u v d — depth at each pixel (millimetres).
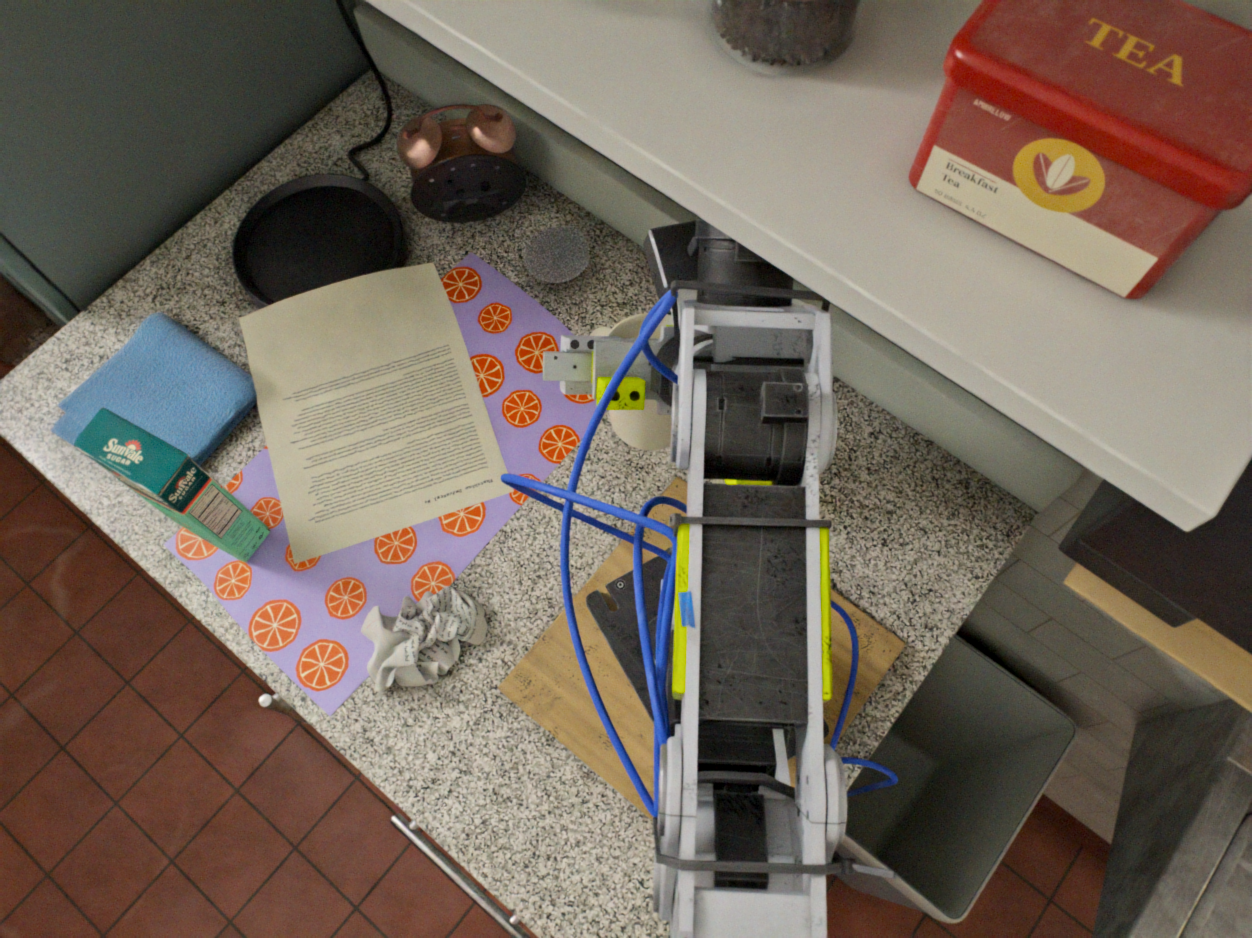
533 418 923
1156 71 371
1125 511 633
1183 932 783
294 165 1044
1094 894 1577
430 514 886
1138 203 385
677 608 439
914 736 1613
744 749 527
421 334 959
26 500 1868
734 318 492
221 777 1664
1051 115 373
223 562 871
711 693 427
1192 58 373
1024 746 1297
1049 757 1189
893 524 878
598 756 788
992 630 1191
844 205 454
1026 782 1199
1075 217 409
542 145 973
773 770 521
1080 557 712
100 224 956
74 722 1703
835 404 469
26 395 940
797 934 397
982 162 416
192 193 1025
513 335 958
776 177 461
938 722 1488
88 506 894
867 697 805
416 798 792
